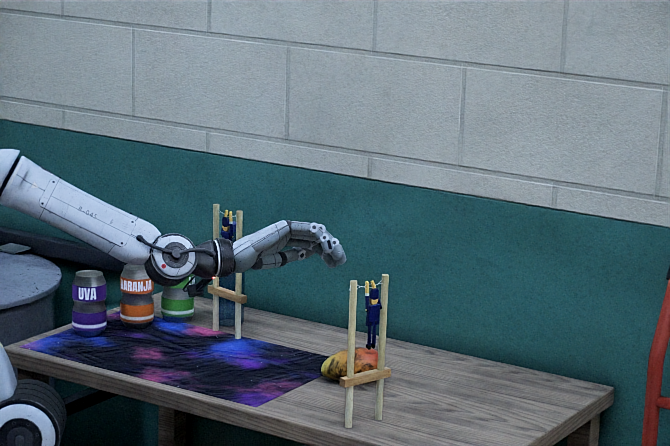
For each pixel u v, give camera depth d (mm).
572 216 3063
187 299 3366
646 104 2944
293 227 2752
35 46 3698
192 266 2693
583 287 3078
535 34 3035
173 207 3571
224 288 3303
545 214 3092
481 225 3170
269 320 3416
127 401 3749
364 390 3015
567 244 3080
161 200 3585
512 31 3059
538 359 3158
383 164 3264
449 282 3233
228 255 2716
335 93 3293
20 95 3750
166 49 3501
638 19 2922
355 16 3235
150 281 3316
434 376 3103
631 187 2989
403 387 3037
